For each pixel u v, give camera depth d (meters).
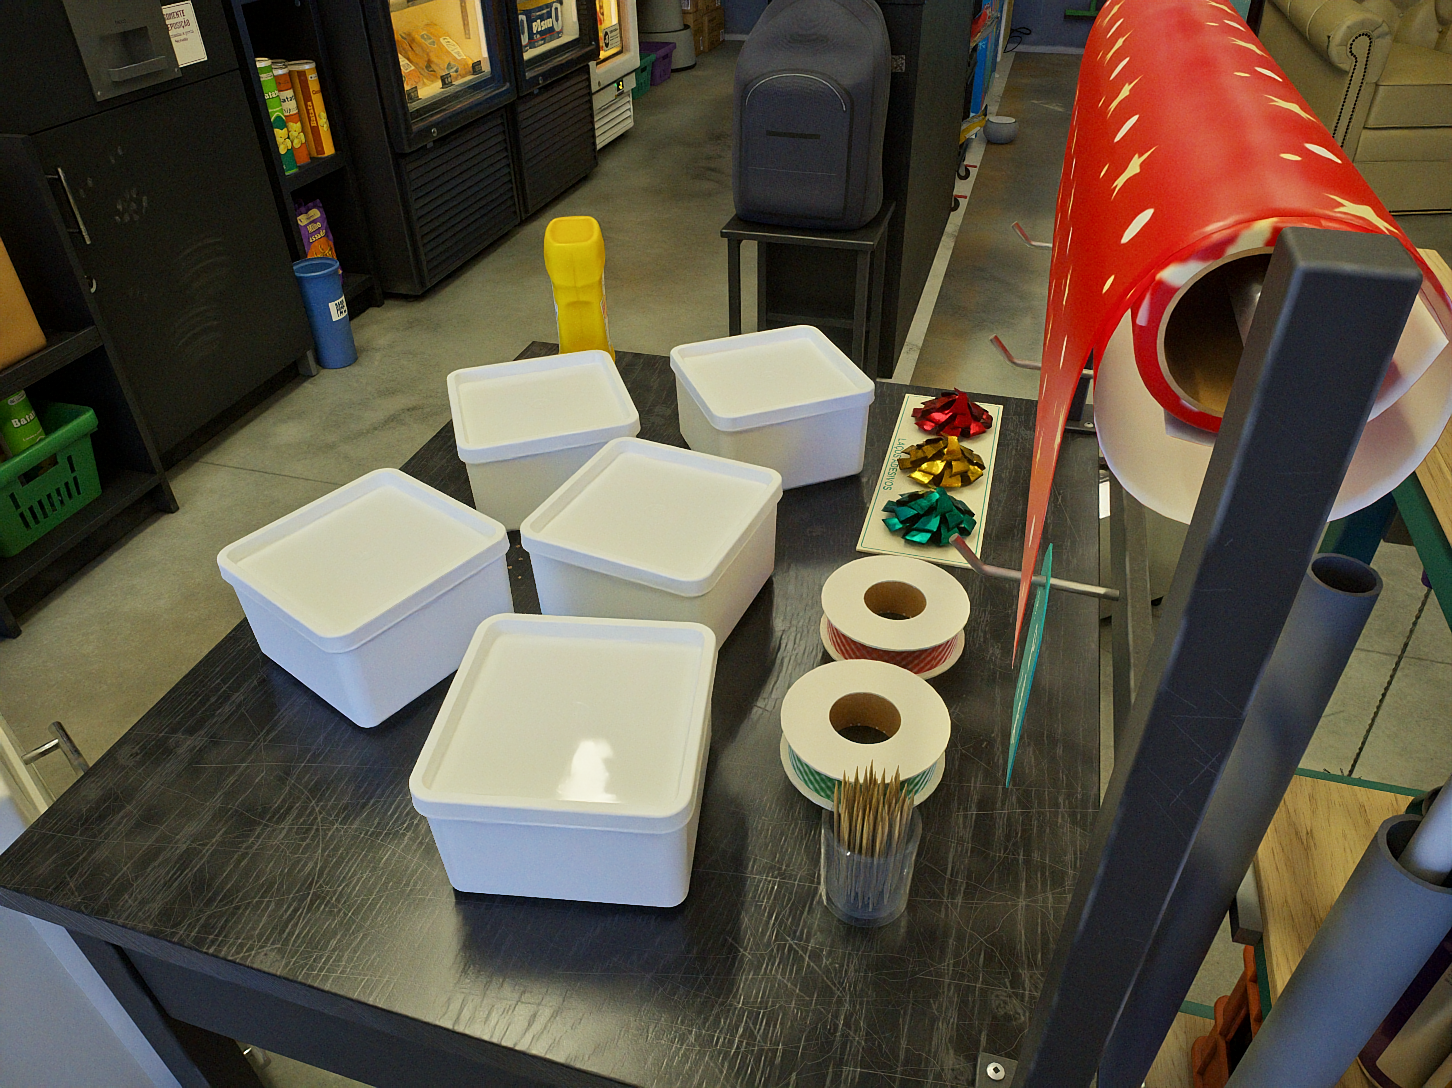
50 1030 0.552
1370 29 3.035
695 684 0.458
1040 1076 0.321
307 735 0.524
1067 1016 0.298
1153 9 0.453
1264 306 0.178
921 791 0.486
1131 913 0.263
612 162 4.050
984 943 0.422
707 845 0.465
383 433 2.287
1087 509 0.682
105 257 1.863
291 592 0.517
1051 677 0.551
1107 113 0.376
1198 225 0.221
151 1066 0.614
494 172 3.148
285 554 0.544
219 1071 0.582
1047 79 5.211
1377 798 0.798
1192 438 0.243
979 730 0.520
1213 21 0.404
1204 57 0.345
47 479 1.788
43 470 1.822
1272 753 0.635
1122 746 0.251
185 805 0.487
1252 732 0.641
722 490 0.589
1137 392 0.305
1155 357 0.231
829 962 0.416
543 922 0.433
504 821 0.399
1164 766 0.231
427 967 0.417
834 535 0.662
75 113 1.754
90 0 1.739
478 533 0.557
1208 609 0.203
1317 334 0.166
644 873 0.418
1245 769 0.655
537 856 0.417
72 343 1.743
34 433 1.790
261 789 0.495
